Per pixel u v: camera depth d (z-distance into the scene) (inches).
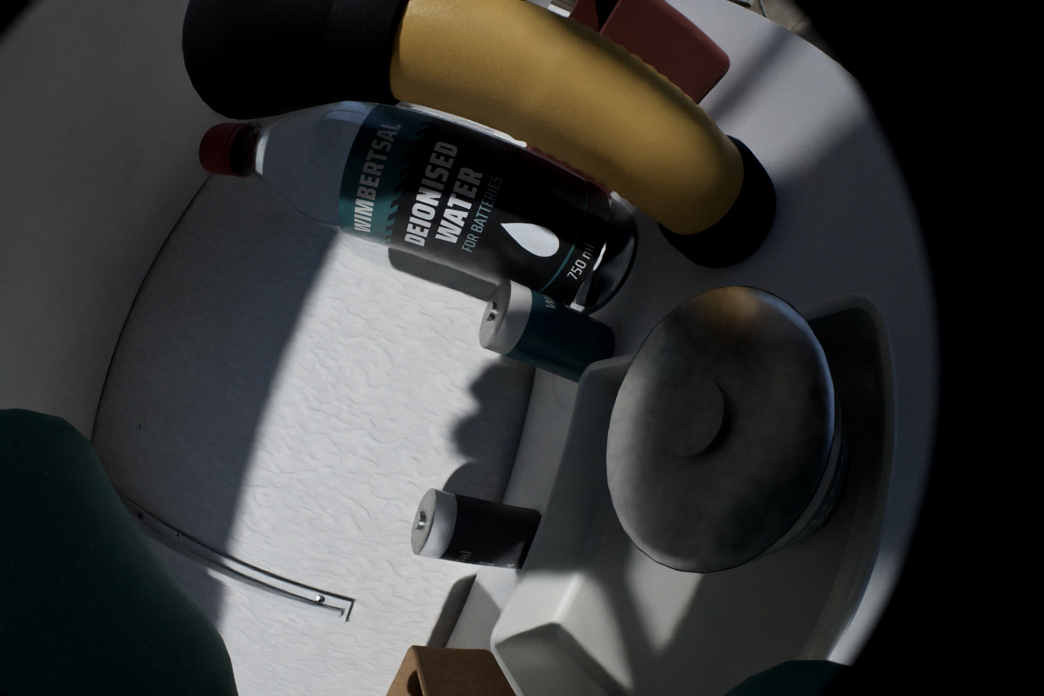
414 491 6.96
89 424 5.50
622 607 2.41
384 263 7.89
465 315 7.94
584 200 4.24
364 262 7.82
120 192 4.44
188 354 6.72
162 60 2.97
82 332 4.78
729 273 2.39
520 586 3.36
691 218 2.27
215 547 5.93
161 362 6.55
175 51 3.08
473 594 6.25
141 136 4.08
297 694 5.17
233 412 6.67
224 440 6.51
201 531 5.95
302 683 5.32
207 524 6.02
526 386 7.83
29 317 2.92
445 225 4.71
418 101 2.50
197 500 6.10
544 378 7.17
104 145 3.17
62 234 3.21
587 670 2.19
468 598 6.37
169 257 7.06
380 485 6.88
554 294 5.38
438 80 2.03
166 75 3.45
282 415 6.85
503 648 3.01
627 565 2.73
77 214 3.42
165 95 3.91
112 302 5.66
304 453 6.77
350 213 4.89
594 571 3.21
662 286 3.77
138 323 6.60
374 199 4.56
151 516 5.63
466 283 8.12
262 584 5.79
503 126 2.50
